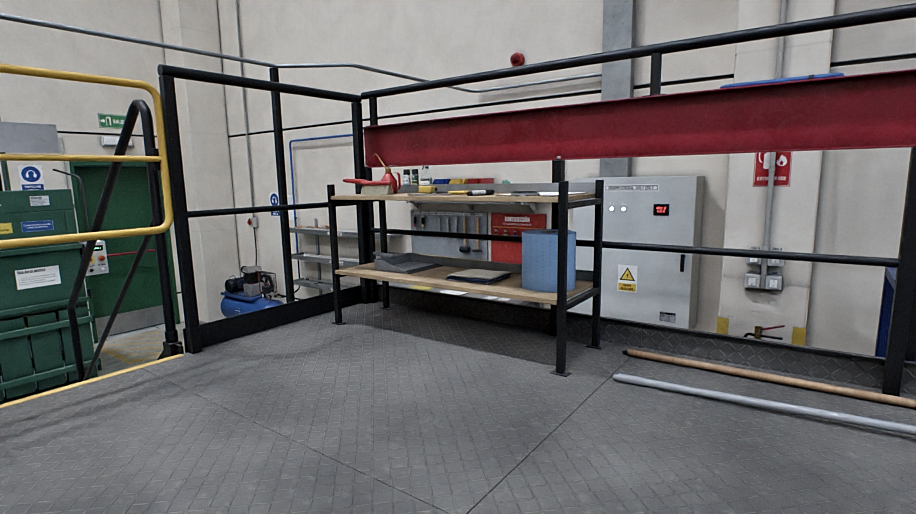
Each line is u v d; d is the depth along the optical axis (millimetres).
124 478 1145
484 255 4358
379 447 1263
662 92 3345
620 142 1894
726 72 3110
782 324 2696
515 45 3925
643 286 3346
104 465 1200
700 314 3403
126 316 6210
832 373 1599
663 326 1883
